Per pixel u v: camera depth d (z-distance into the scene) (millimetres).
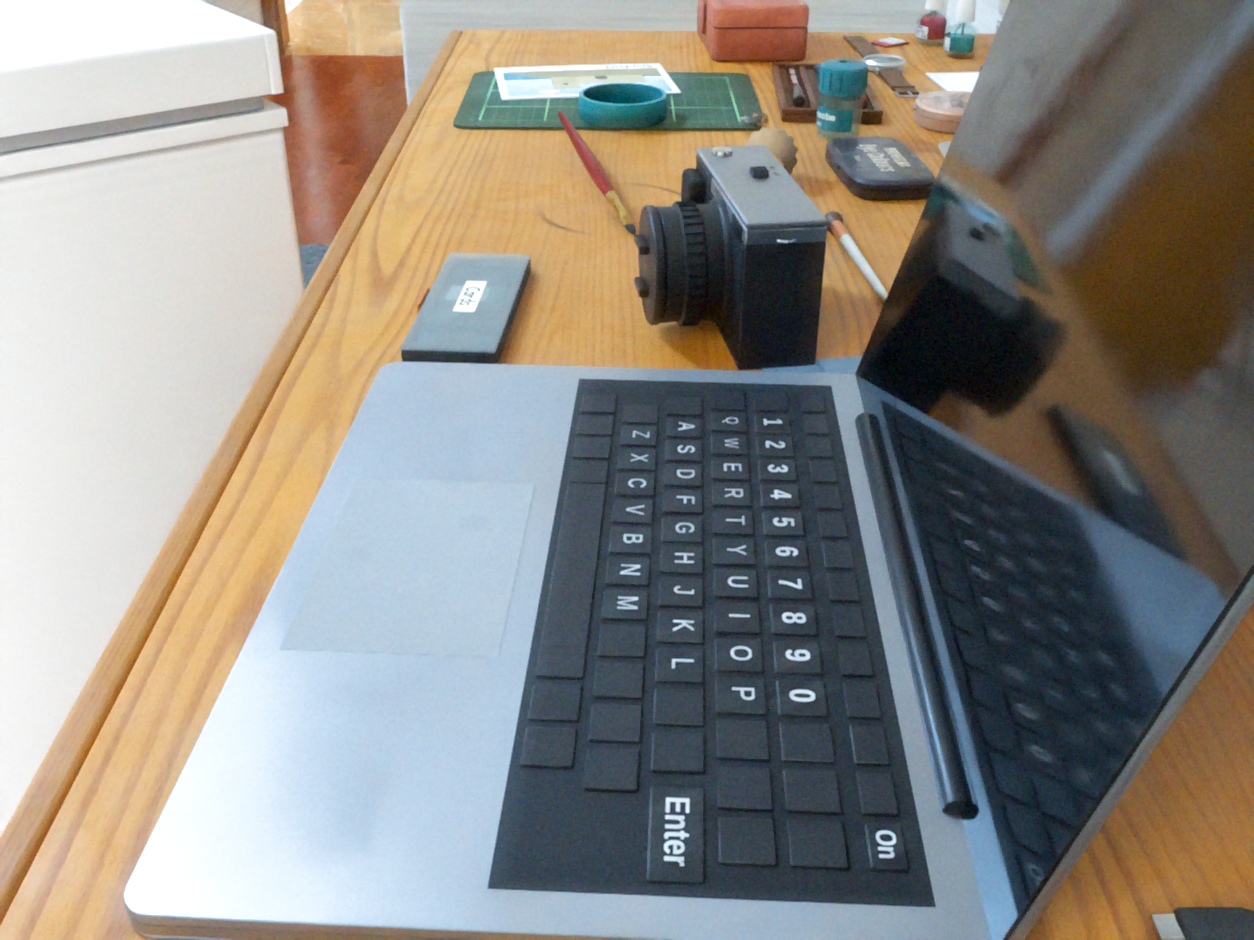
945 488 411
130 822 345
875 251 727
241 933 306
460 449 501
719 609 410
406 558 436
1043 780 295
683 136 927
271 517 479
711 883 315
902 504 450
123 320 867
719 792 340
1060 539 319
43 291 825
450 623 404
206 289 896
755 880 315
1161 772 365
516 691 377
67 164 800
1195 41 315
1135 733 262
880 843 325
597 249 726
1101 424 313
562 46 1185
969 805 332
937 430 433
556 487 477
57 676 950
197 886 313
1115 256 329
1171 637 258
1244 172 276
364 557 436
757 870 318
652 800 337
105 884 327
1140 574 276
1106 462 305
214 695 391
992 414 387
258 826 330
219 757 352
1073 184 370
